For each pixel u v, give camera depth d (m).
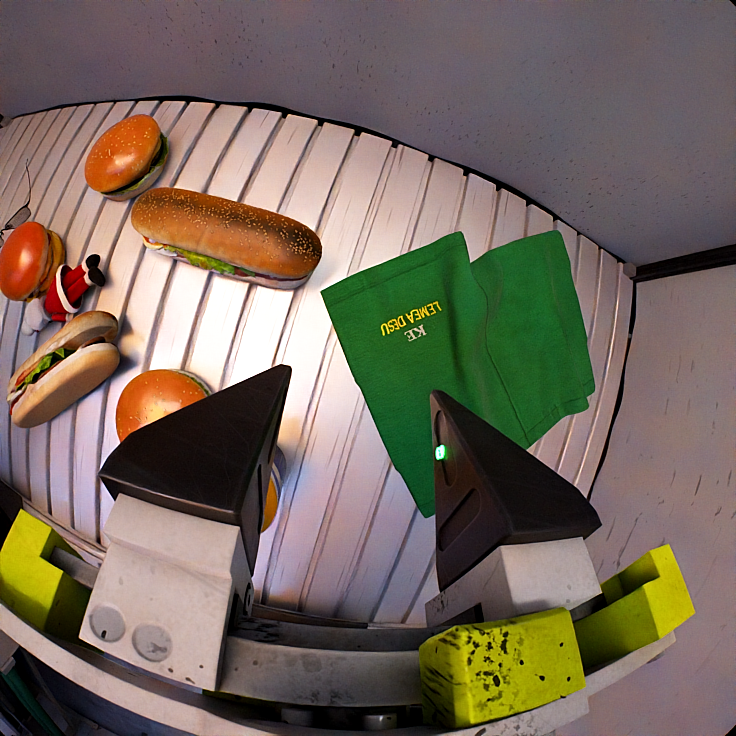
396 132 0.339
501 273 0.354
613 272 0.411
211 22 0.175
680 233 0.273
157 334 0.320
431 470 0.366
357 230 0.350
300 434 0.348
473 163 0.357
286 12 0.172
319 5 0.161
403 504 0.368
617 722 0.136
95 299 0.308
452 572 0.064
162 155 0.294
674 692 0.102
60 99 0.246
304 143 0.336
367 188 0.350
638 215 0.293
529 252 0.366
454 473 0.079
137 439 0.050
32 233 0.227
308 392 0.348
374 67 0.238
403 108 0.292
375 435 0.360
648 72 0.114
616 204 0.300
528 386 0.382
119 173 0.252
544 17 0.118
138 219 0.251
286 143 0.333
